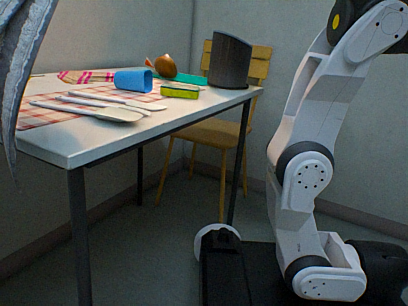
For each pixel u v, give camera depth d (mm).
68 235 1327
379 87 1408
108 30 1233
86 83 915
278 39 1563
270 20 1555
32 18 322
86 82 919
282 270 889
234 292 901
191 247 1355
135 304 1053
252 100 1728
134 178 1650
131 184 1640
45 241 1224
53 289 1081
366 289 869
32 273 1139
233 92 1004
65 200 1262
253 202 1770
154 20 1464
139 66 1412
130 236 1388
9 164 380
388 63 1364
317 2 1429
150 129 579
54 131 512
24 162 1056
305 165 686
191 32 1778
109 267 1201
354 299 859
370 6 594
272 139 815
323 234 981
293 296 935
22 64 325
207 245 1081
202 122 1632
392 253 883
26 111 594
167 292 1113
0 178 995
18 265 1141
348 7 617
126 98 773
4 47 320
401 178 1474
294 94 767
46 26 329
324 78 637
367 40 597
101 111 593
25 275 1128
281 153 729
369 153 1511
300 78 752
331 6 1407
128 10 1300
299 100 773
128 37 1341
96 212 1449
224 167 1422
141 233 1415
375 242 923
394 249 896
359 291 835
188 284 1157
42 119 557
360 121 1489
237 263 1016
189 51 1812
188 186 1880
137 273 1185
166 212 1594
